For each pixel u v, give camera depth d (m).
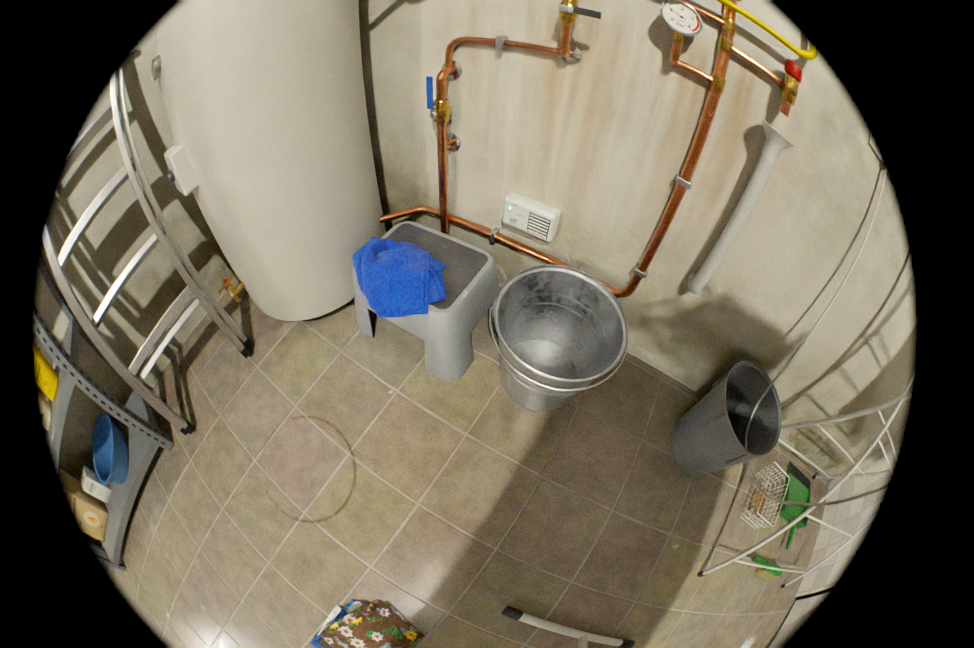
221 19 0.155
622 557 0.584
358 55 0.474
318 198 0.600
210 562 0.467
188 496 0.567
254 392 0.785
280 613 0.441
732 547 0.537
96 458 0.349
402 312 0.686
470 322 0.767
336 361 0.857
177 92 0.232
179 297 0.573
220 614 0.362
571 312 0.799
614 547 0.602
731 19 0.141
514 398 0.796
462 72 0.532
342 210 0.677
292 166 0.502
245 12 0.177
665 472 0.702
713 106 0.309
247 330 0.898
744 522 0.575
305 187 0.557
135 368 0.466
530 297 0.777
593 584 0.550
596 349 0.758
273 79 0.337
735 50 0.193
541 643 0.460
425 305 0.683
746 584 0.436
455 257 0.772
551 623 0.482
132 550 0.323
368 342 0.894
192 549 0.469
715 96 0.292
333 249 0.724
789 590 0.315
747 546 0.523
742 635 0.289
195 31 0.136
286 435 0.729
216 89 0.277
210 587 0.413
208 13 0.119
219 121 0.333
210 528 0.534
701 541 0.573
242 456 0.678
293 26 0.273
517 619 0.490
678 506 0.644
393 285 0.692
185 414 0.711
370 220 0.801
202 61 0.208
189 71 0.208
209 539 0.512
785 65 0.125
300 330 0.906
